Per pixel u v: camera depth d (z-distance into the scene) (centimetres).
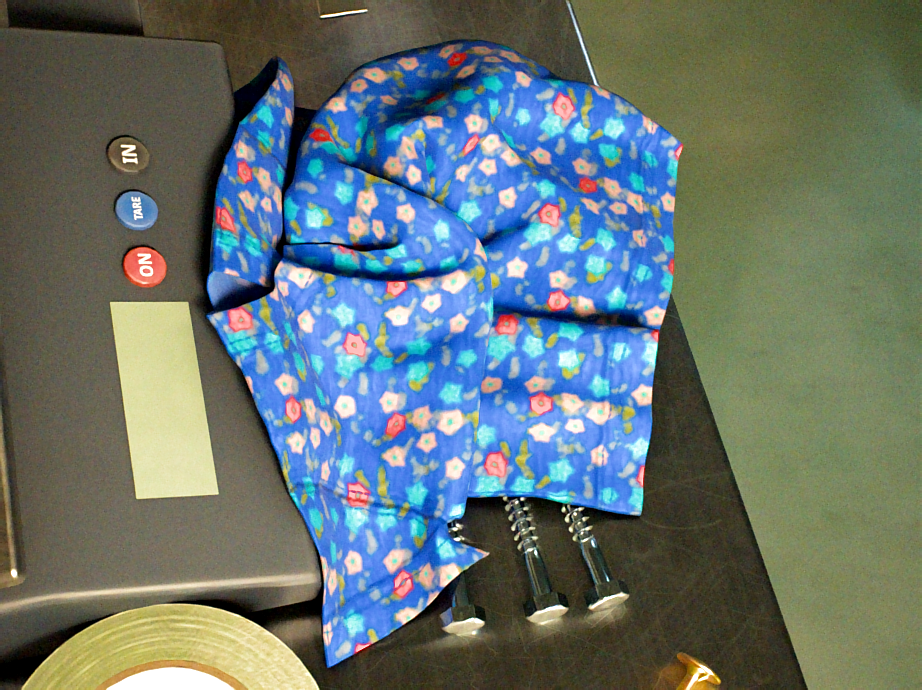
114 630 59.6
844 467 158.1
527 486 66.0
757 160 173.1
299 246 69.3
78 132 66.9
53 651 62.6
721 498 67.2
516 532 65.8
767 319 165.0
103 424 61.1
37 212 64.3
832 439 159.3
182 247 66.2
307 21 77.6
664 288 71.2
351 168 68.5
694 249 168.4
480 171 71.1
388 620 64.7
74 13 73.6
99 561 58.5
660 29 180.4
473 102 70.6
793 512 156.1
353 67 76.4
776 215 170.2
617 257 70.8
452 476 65.2
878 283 166.8
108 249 64.8
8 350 61.3
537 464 66.5
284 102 72.6
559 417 66.6
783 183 171.9
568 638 64.6
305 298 66.8
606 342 67.5
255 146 69.5
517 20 77.6
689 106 176.1
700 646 64.5
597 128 74.1
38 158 65.6
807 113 175.7
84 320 62.9
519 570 65.8
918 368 162.7
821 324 164.7
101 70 68.9
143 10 77.8
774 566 153.7
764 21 180.9
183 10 77.8
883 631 151.0
